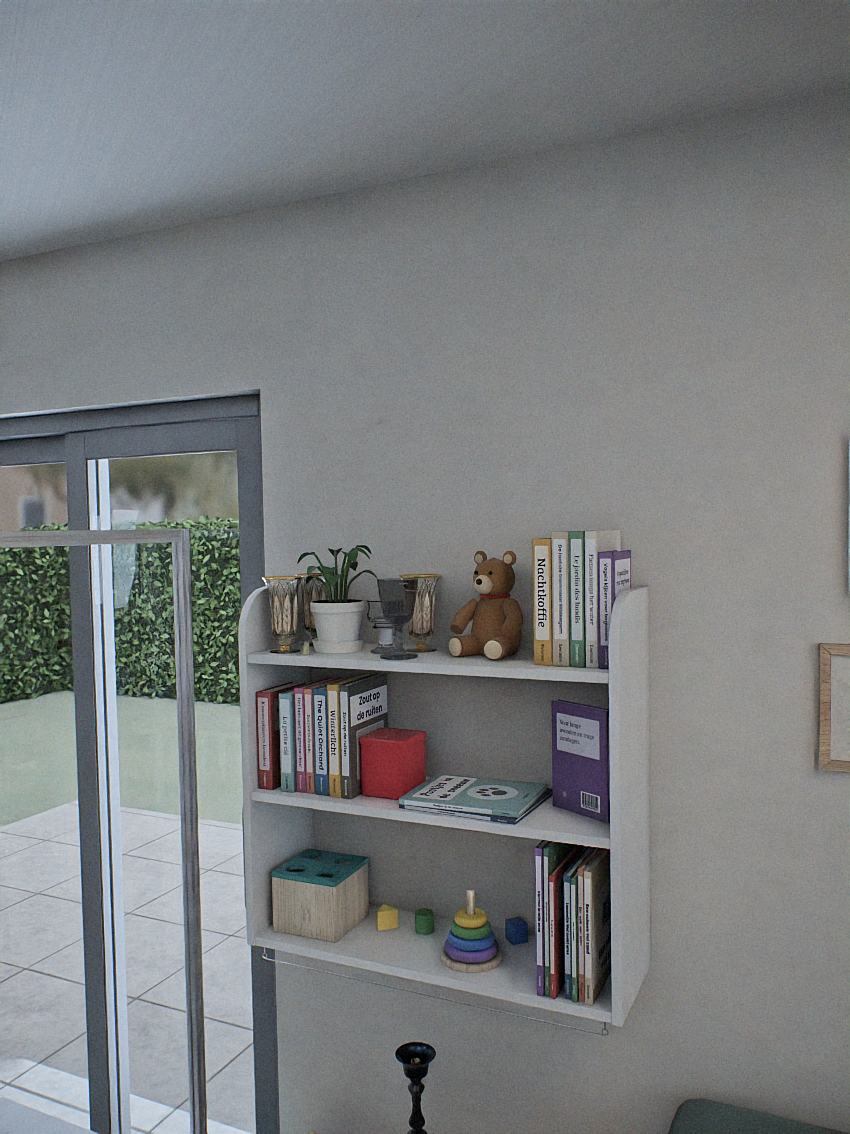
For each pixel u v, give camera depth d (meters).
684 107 1.596
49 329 2.354
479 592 1.731
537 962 1.610
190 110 1.573
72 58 1.394
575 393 1.766
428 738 1.941
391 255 1.922
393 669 1.700
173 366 2.186
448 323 1.873
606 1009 1.564
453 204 1.856
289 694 1.830
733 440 1.645
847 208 1.547
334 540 2.017
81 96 1.515
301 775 1.837
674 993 1.742
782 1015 1.659
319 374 2.012
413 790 1.771
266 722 1.857
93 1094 2.524
